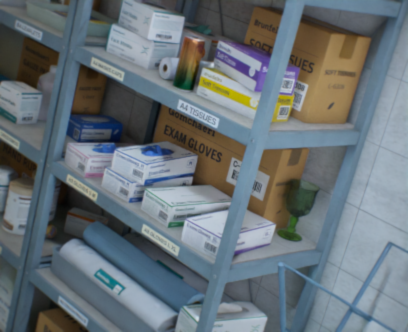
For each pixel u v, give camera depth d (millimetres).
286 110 2160
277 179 2374
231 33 2641
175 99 2177
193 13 2725
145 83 2256
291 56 2239
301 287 2495
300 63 2216
